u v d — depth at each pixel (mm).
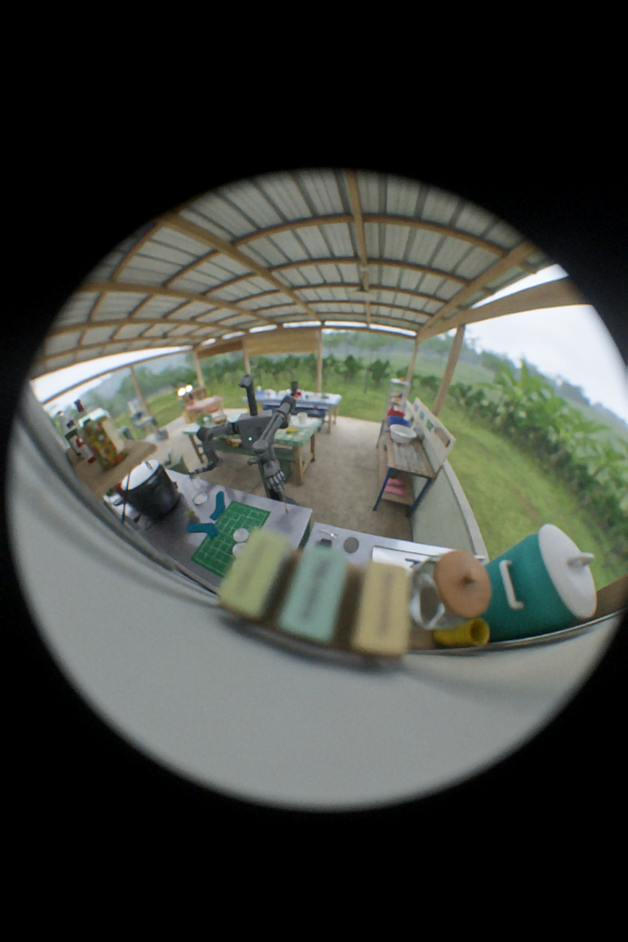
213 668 55
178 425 4337
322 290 1514
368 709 52
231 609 220
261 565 219
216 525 834
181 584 290
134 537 196
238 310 1769
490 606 291
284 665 110
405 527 1956
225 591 183
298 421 2185
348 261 800
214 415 2633
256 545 241
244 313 1918
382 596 195
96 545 70
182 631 79
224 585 189
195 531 784
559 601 118
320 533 970
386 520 2028
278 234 435
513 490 2748
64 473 67
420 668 155
